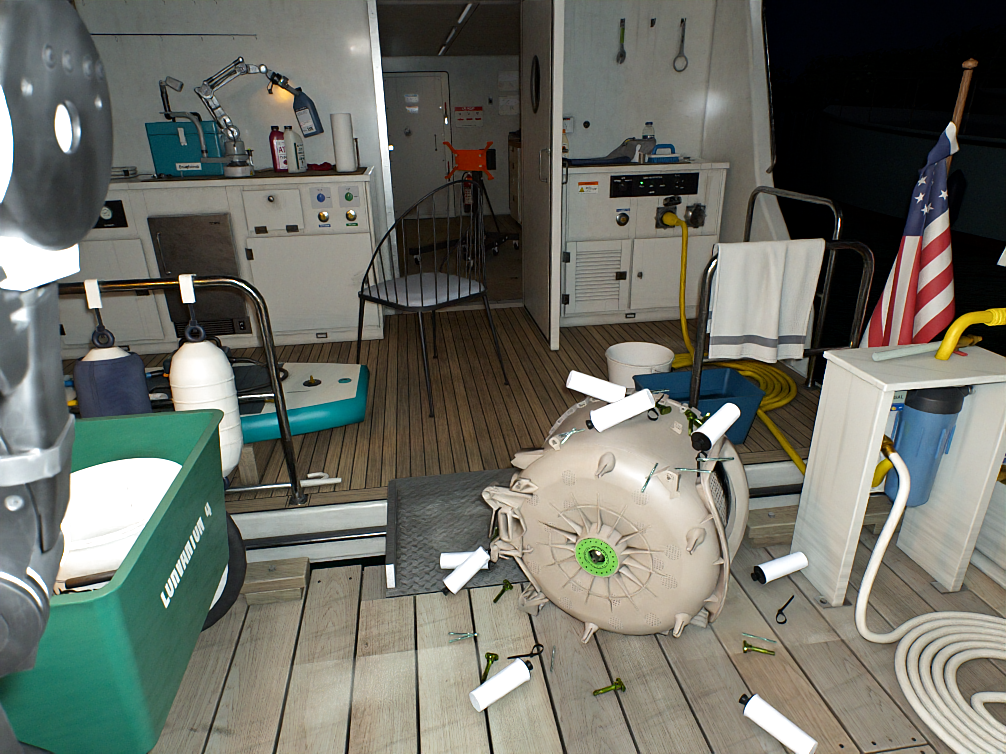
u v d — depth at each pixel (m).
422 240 6.515
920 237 2.036
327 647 1.526
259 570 1.671
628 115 3.826
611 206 3.473
